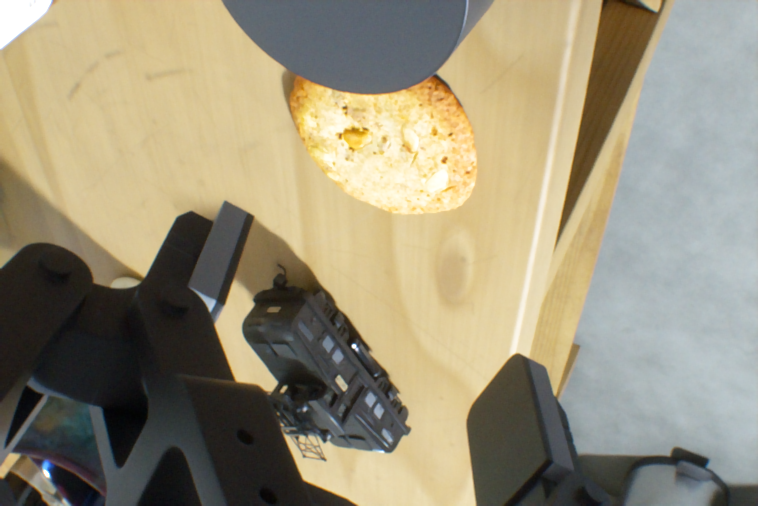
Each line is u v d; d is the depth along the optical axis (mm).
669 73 1171
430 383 375
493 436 166
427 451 427
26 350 93
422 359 364
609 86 817
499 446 161
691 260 1411
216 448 92
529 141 246
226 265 137
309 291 369
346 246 331
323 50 216
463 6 184
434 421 400
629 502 1843
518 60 227
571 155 279
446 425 397
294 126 294
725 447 1739
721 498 1815
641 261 1476
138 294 115
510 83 234
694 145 1239
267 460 95
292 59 224
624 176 1358
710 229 1340
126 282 446
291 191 322
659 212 1373
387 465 465
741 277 1376
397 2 193
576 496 135
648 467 1884
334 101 262
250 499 88
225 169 333
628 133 1063
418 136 256
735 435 1691
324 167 291
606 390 1805
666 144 1266
